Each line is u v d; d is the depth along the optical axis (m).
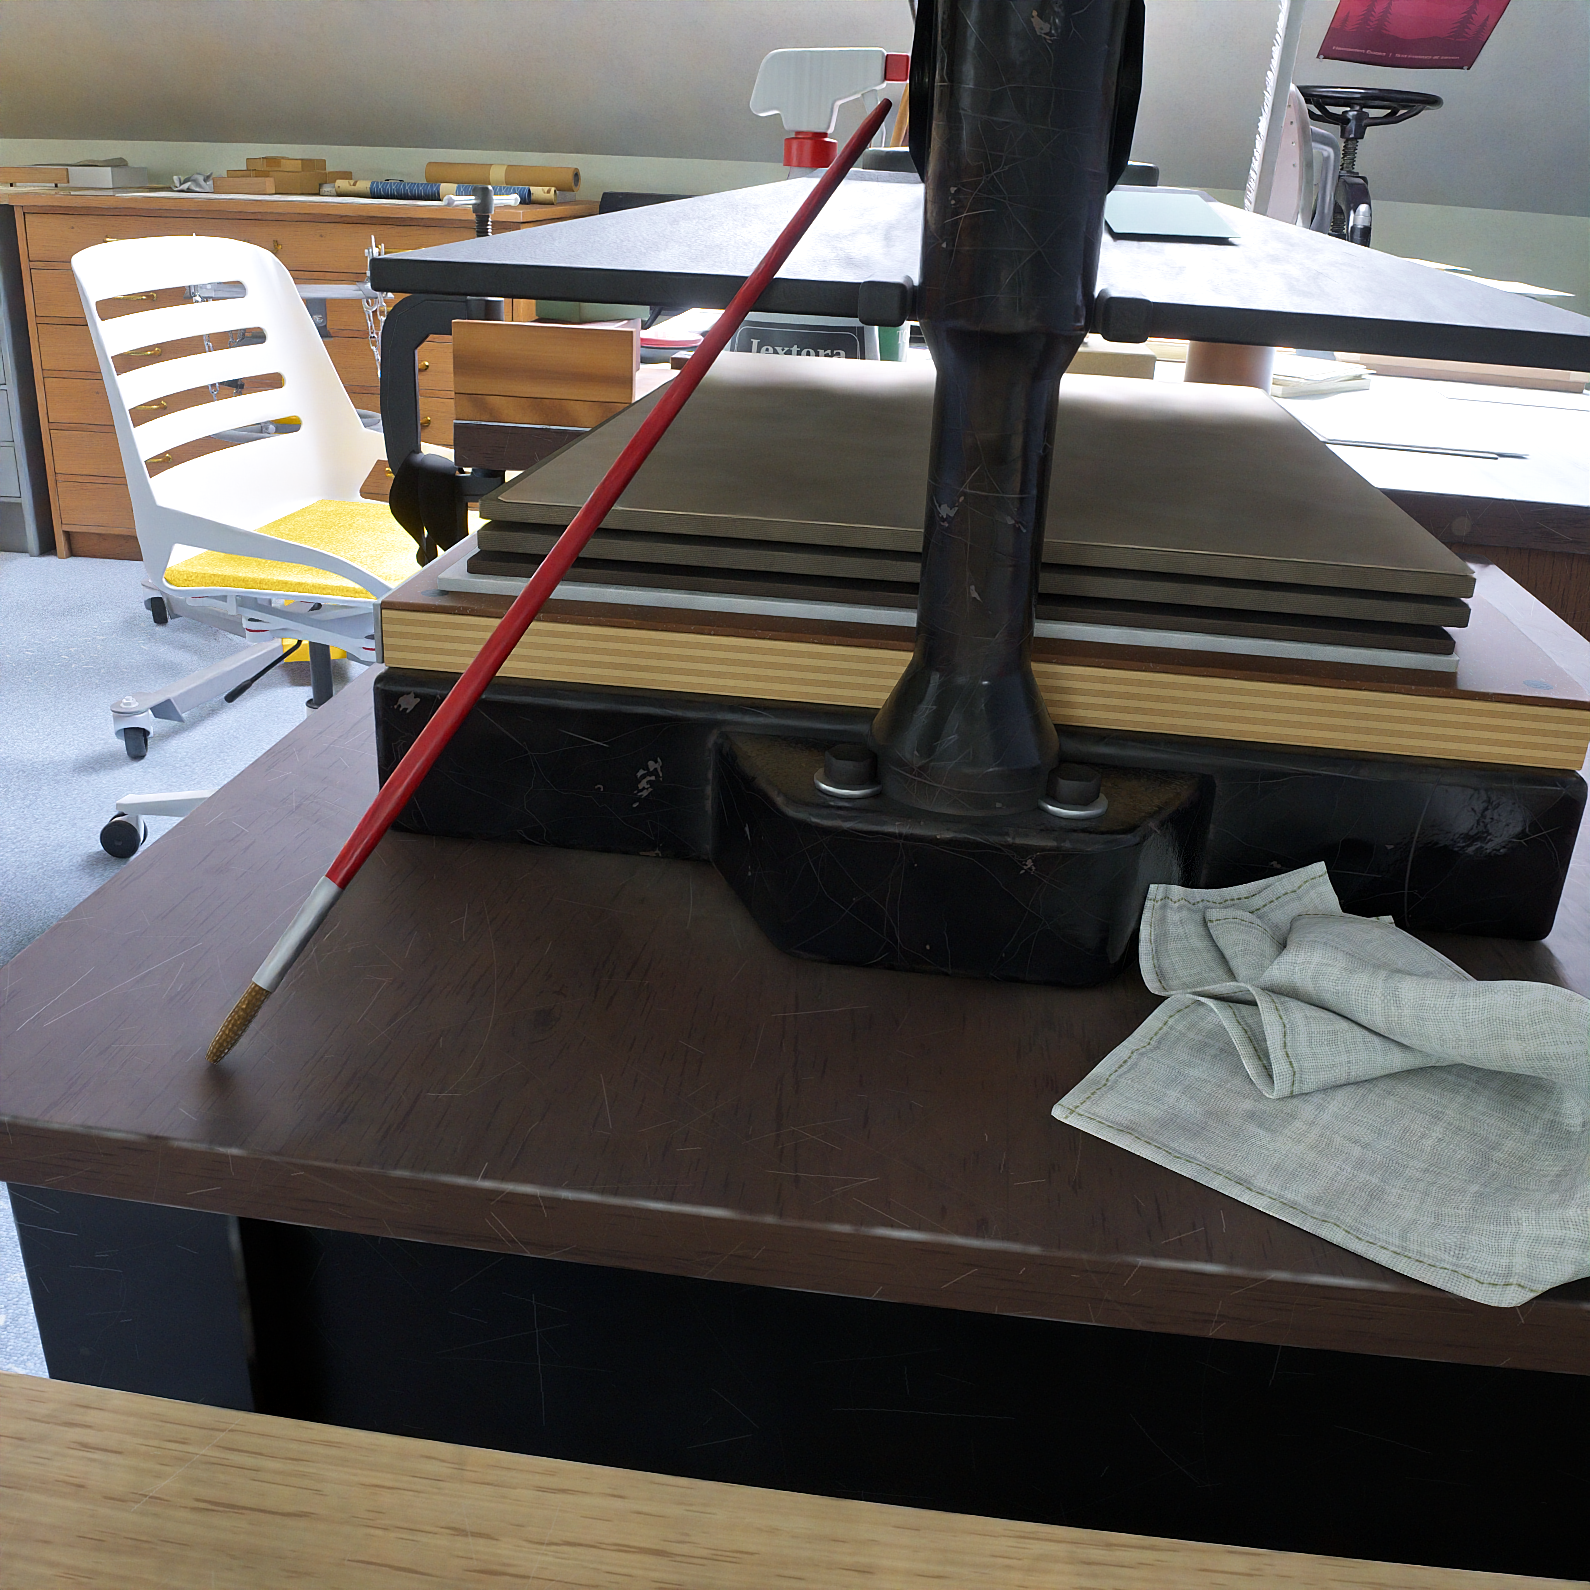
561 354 1.081
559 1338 0.431
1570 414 1.474
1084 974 0.455
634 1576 0.284
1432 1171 0.378
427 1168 0.365
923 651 0.451
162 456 3.616
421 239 3.344
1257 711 0.489
